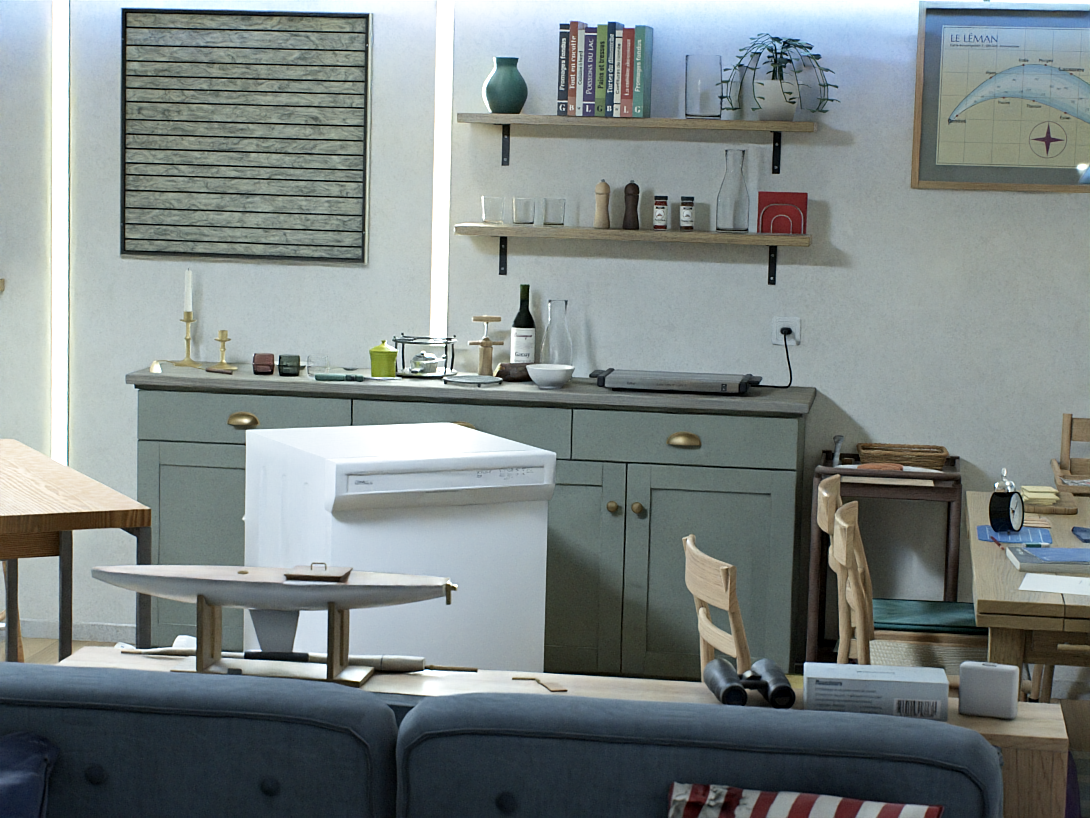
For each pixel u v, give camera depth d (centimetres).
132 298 800.1
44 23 794.2
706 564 538.9
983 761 355.8
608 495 739.2
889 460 750.0
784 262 767.8
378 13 777.9
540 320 781.1
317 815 371.4
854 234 763.7
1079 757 695.9
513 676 418.5
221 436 754.9
